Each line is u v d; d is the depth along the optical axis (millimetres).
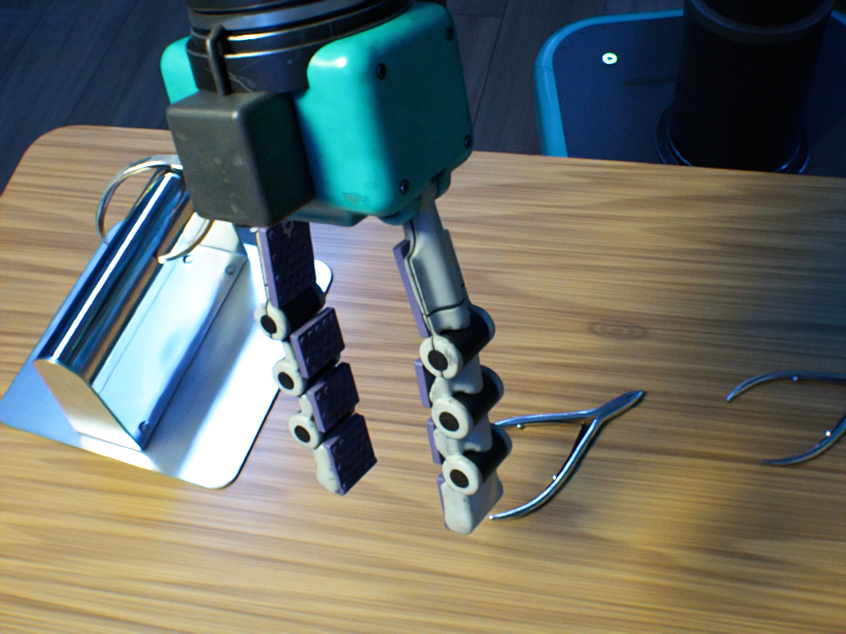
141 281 520
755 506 500
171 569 507
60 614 497
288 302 368
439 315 326
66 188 666
